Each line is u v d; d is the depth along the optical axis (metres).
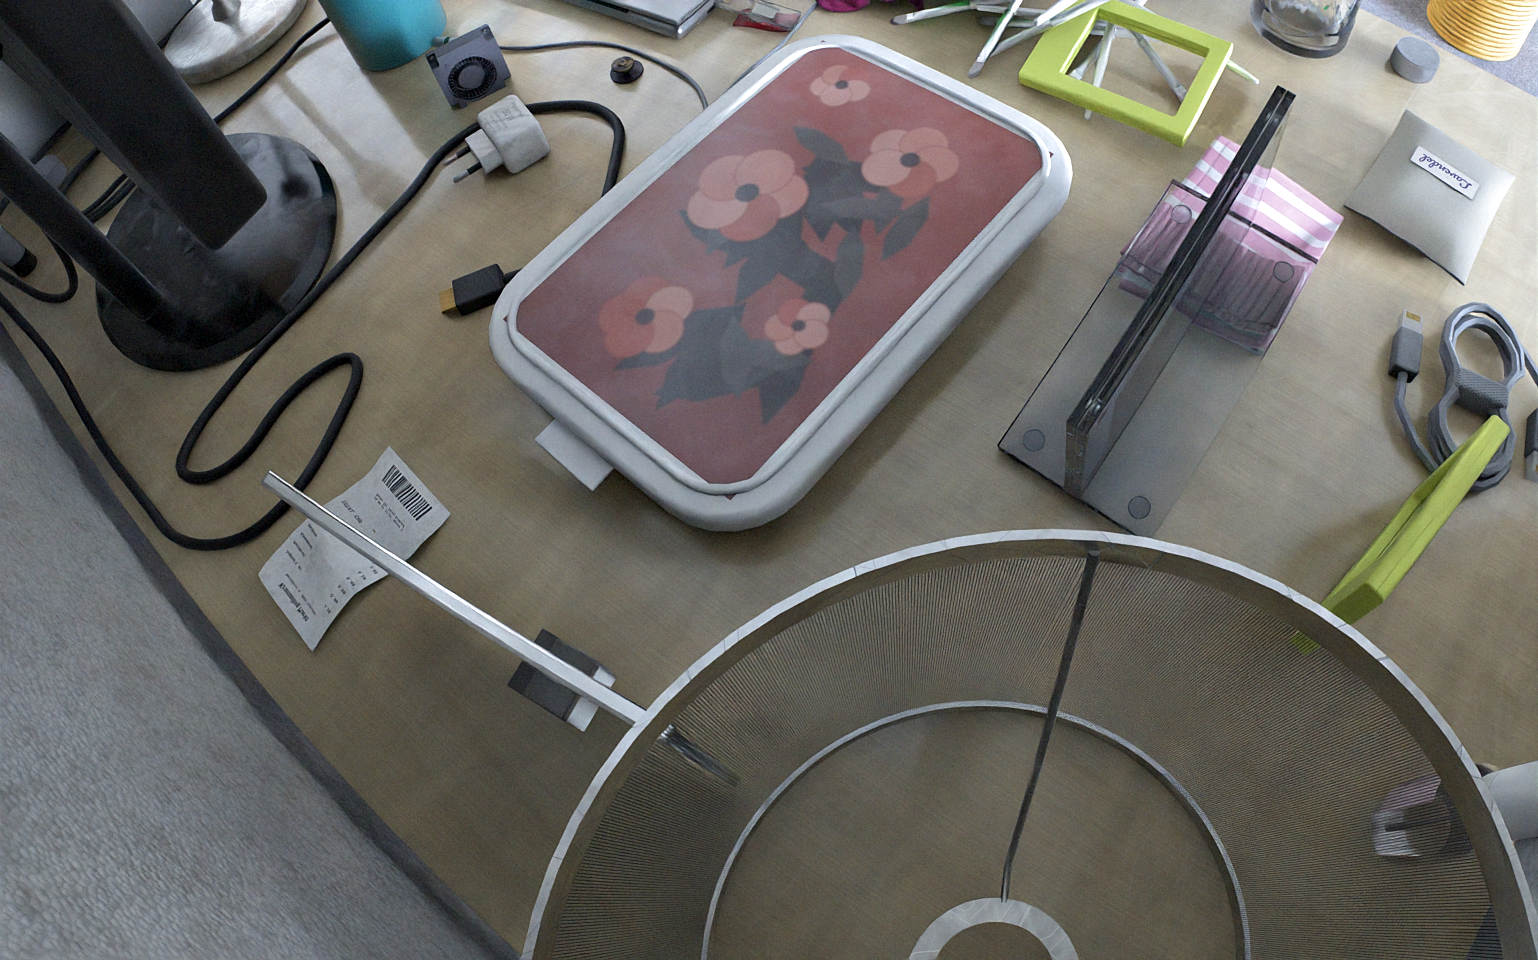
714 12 0.578
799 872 0.348
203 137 0.253
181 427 0.477
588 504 0.428
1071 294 0.452
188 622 0.436
